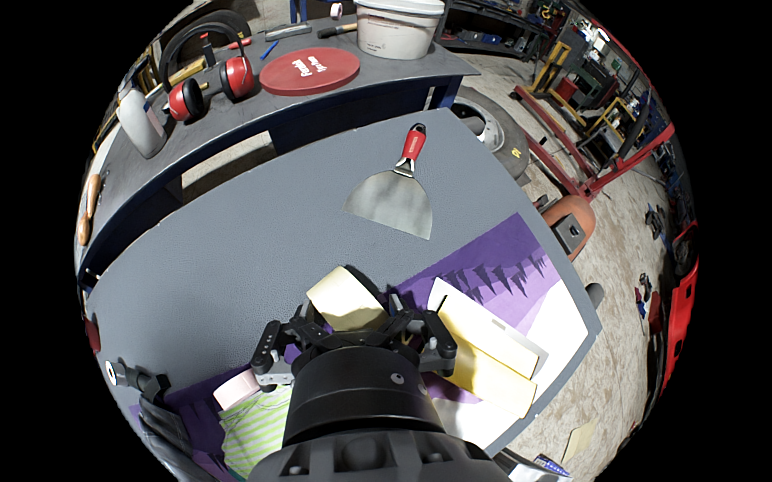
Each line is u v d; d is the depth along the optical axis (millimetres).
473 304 329
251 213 342
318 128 525
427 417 73
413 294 327
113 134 288
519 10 2031
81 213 178
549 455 846
